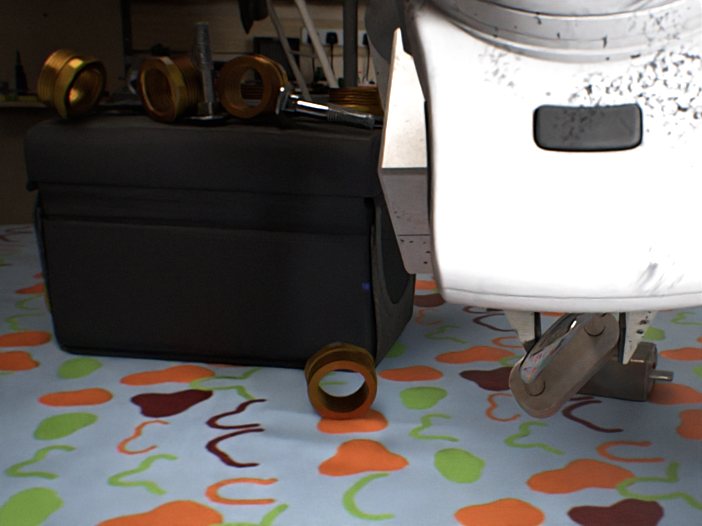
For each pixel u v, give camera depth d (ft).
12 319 2.585
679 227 0.619
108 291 2.231
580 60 0.646
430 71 0.659
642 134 0.635
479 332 2.604
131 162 2.121
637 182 0.627
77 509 1.572
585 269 0.620
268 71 2.137
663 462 1.823
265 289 2.189
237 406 2.030
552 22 0.625
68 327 2.270
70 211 2.195
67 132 2.148
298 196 2.119
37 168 2.150
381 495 1.654
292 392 2.120
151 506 1.589
